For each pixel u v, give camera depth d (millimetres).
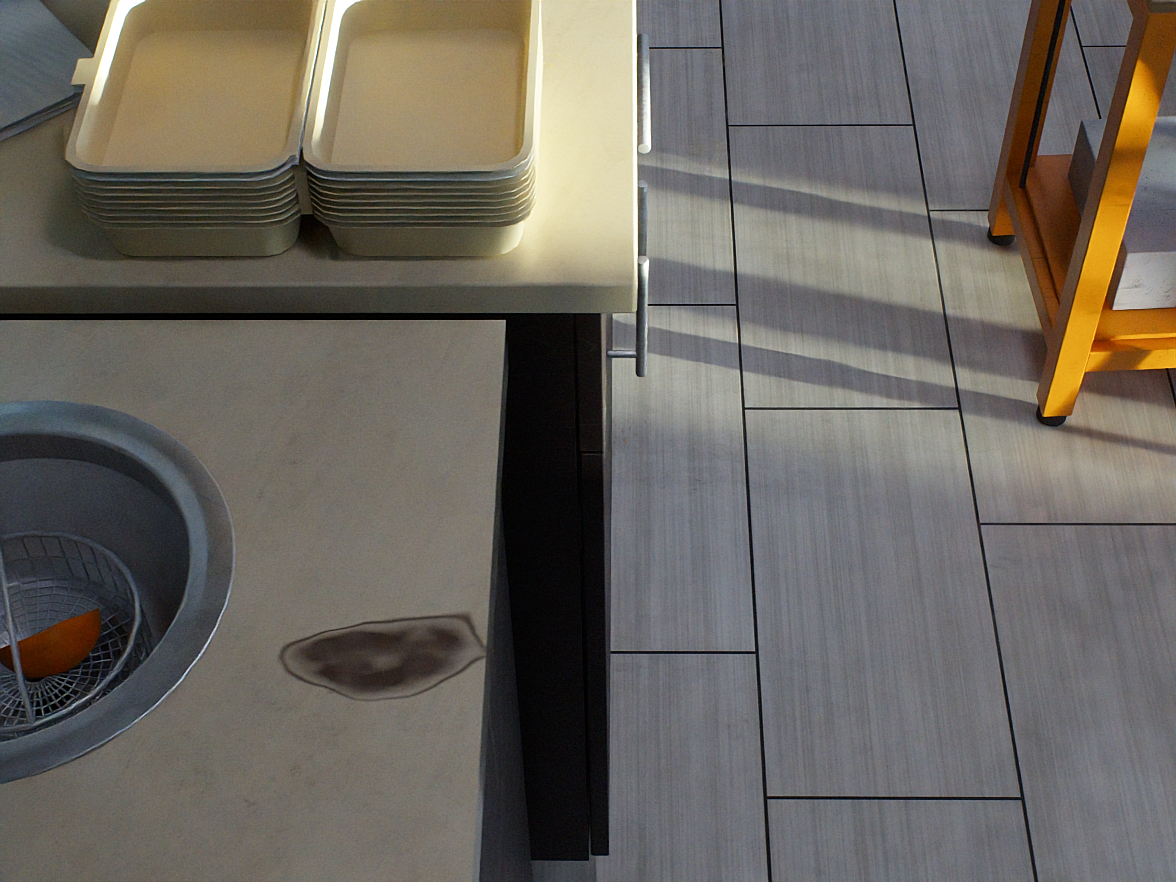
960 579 2235
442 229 1216
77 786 979
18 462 1163
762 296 2562
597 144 1322
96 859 951
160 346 1194
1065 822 2015
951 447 2375
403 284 1231
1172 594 2216
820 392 2441
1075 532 2280
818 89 2862
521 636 1572
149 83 1294
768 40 2946
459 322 1205
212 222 1206
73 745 993
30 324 1209
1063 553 2259
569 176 1299
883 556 2260
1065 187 2478
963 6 2999
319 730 1000
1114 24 2962
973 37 2944
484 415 1151
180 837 959
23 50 1383
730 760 2073
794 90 2862
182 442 1139
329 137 1233
